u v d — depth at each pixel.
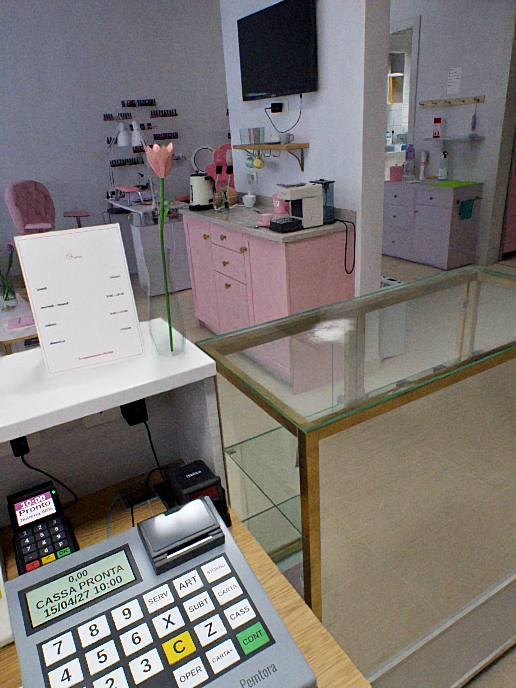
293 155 2.790
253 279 2.792
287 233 2.440
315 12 2.438
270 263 2.583
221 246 3.032
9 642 0.678
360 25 2.216
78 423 0.900
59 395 0.704
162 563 0.675
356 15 2.221
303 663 0.604
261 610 0.652
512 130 4.317
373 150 2.438
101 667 0.587
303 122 2.736
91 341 0.773
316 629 0.673
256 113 3.112
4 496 0.875
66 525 0.799
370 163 2.454
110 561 0.694
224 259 3.034
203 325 3.776
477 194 4.534
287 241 2.397
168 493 0.929
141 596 0.658
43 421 0.665
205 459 0.892
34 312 0.739
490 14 4.092
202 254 3.329
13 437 0.652
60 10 4.745
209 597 0.660
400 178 4.966
